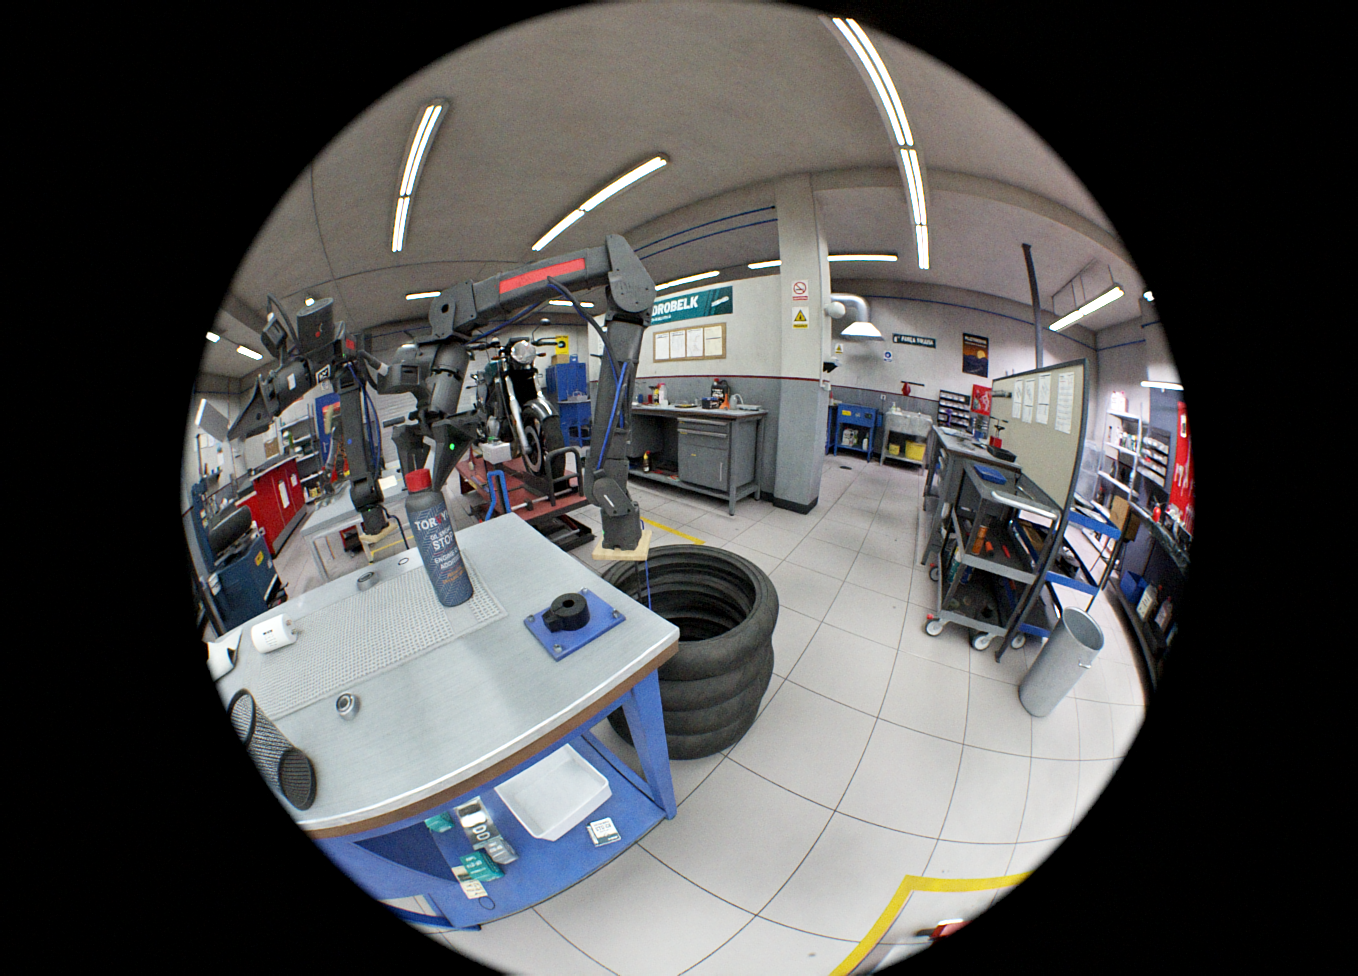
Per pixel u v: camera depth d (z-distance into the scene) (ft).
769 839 1.754
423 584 1.176
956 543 4.885
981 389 10.993
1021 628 2.940
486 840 1.147
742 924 0.784
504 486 4.046
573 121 2.965
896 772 2.140
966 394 11.754
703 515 9.187
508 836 1.280
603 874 1.346
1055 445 2.545
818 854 1.460
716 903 1.072
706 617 4.285
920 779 1.916
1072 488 1.968
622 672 0.895
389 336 12.416
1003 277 6.294
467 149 2.591
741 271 15.302
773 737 3.002
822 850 1.494
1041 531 3.764
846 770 2.380
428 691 0.664
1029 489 3.365
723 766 2.684
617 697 0.911
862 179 4.410
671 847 1.734
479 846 1.050
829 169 4.758
